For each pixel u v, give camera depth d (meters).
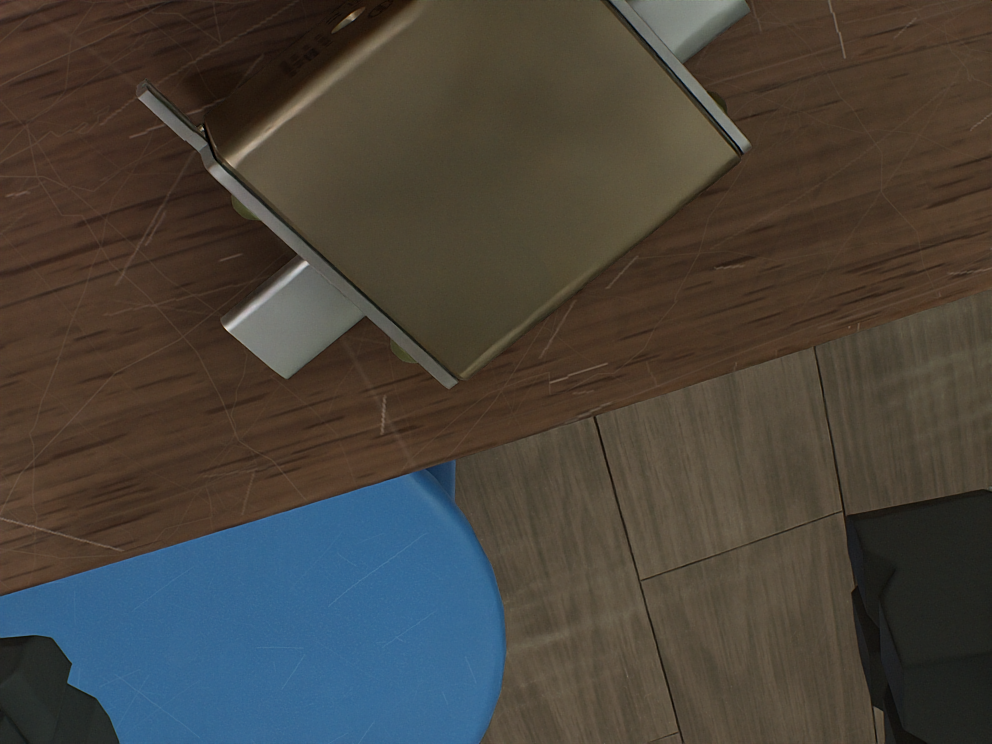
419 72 0.158
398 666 0.574
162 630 0.542
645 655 1.169
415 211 0.165
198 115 0.182
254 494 0.206
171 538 0.205
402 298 0.168
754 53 0.199
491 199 0.166
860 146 0.209
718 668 1.196
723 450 1.108
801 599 1.189
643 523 1.115
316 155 0.159
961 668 0.076
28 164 0.179
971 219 0.219
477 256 0.169
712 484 1.118
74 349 0.190
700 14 0.177
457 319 0.171
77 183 0.181
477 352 0.174
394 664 0.573
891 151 0.210
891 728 0.085
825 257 0.215
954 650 0.076
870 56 0.203
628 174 0.170
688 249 0.208
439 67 0.159
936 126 0.211
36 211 0.181
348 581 0.552
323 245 0.163
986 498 0.086
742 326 0.216
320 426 0.204
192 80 0.180
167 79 0.179
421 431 0.209
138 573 0.529
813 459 1.134
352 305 0.181
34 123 0.177
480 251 0.169
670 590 1.149
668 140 0.169
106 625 0.534
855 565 0.091
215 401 0.199
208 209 0.188
